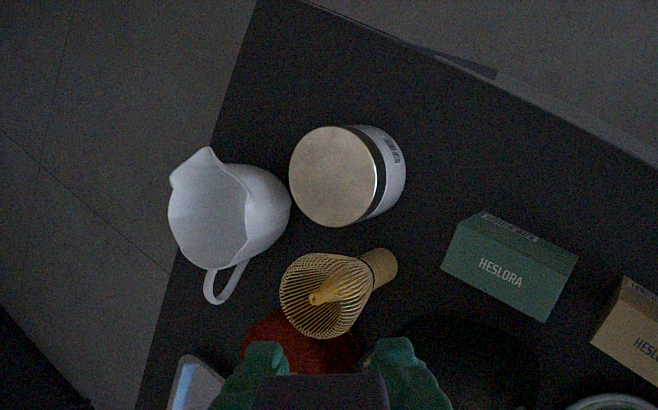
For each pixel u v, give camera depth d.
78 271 2.007
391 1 1.255
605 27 1.032
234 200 0.512
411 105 0.424
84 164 1.901
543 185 0.382
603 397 0.356
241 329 0.543
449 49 1.205
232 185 0.504
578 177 0.369
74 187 1.949
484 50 1.166
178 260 0.574
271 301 0.519
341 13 1.323
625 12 1.007
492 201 0.403
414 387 0.214
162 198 1.716
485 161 0.401
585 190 0.368
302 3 0.460
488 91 0.393
